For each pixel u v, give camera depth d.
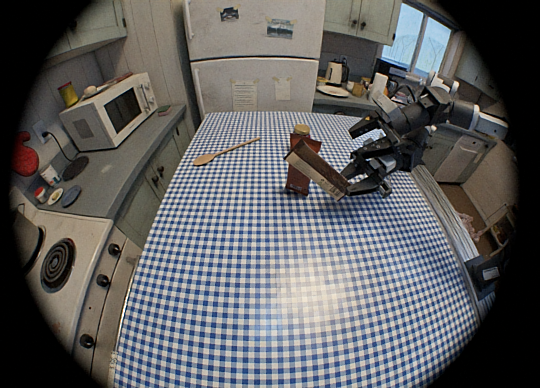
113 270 0.440
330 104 1.133
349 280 0.356
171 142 0.991
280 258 0.399
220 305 0.324
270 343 0.274
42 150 0.486
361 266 0.377
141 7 0.554
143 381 0.190
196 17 0.633
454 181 1.733
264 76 0.901
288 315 0.312
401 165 0.378
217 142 0.726
